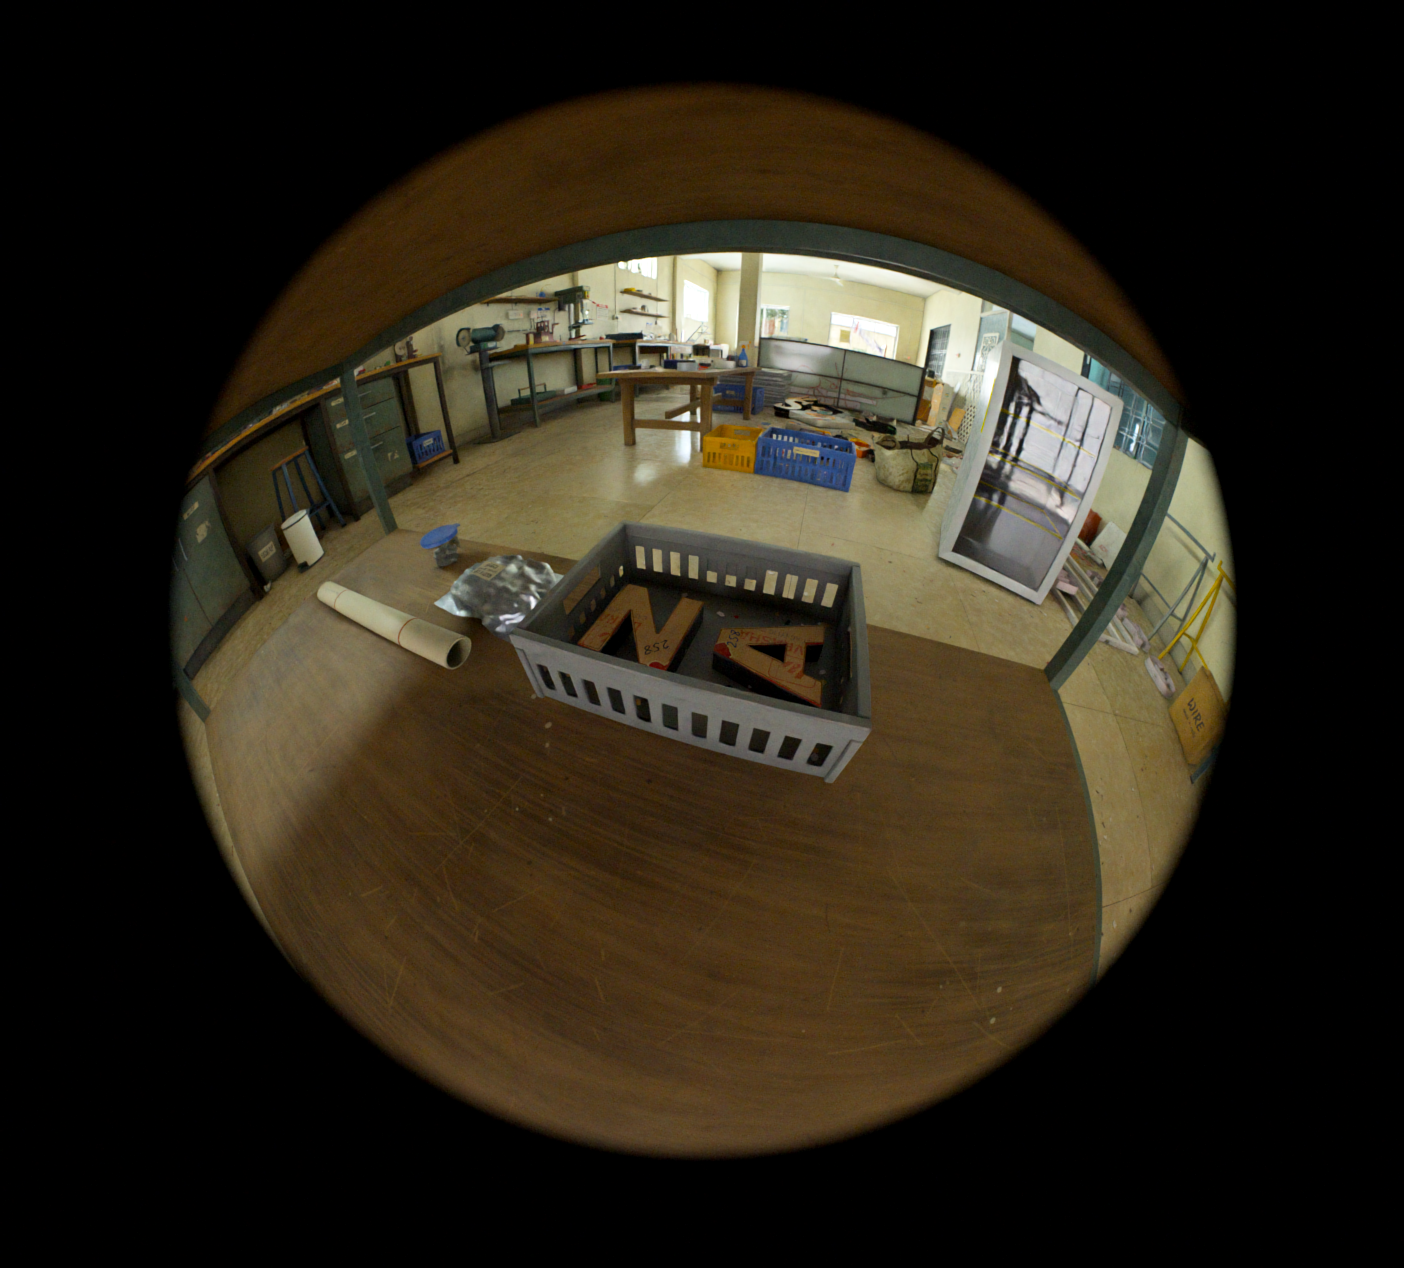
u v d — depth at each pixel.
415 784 0.334
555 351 3.275
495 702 0.442
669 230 0.271
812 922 0.260
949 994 0.171
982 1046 0.100
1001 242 0.121
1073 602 1.061
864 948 0.233
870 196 0.141
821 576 0.539
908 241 0.206
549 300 2.709
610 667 0.349
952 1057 0.105
